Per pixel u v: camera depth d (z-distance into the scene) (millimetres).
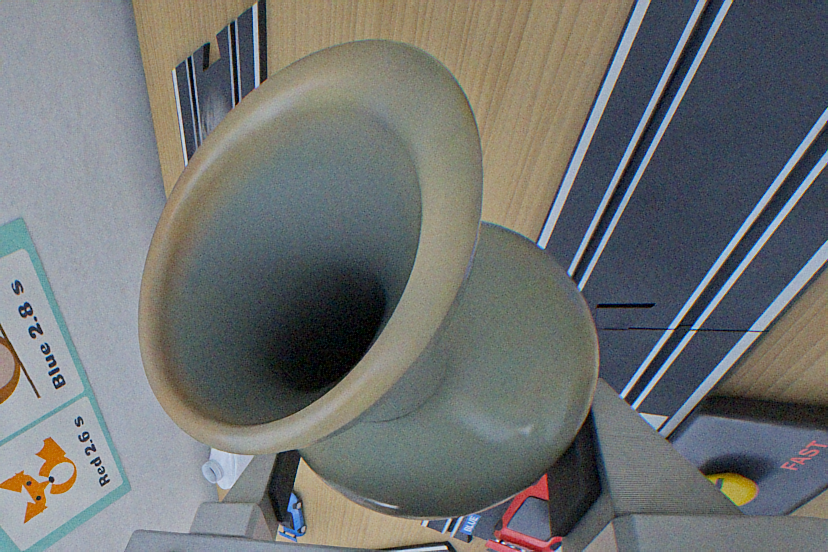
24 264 418
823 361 183
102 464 618
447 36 216
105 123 397
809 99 150
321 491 533
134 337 538
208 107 339
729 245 181
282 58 282
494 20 201
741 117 162
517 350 54
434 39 220
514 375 55
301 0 255
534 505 299
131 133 414
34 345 466
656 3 162
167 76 360
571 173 205
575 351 53
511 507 319
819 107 149
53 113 370
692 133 173
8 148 364
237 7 286
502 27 200
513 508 317
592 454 61
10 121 356
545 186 219
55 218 414
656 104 175
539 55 196
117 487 662
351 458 73
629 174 194
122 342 532
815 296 176
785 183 165
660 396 226
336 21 248
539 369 54
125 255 475
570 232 217
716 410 206
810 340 183
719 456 212
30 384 487
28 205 395
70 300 465
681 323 208
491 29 203
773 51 150
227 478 421
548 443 57
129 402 589
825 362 183
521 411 56
